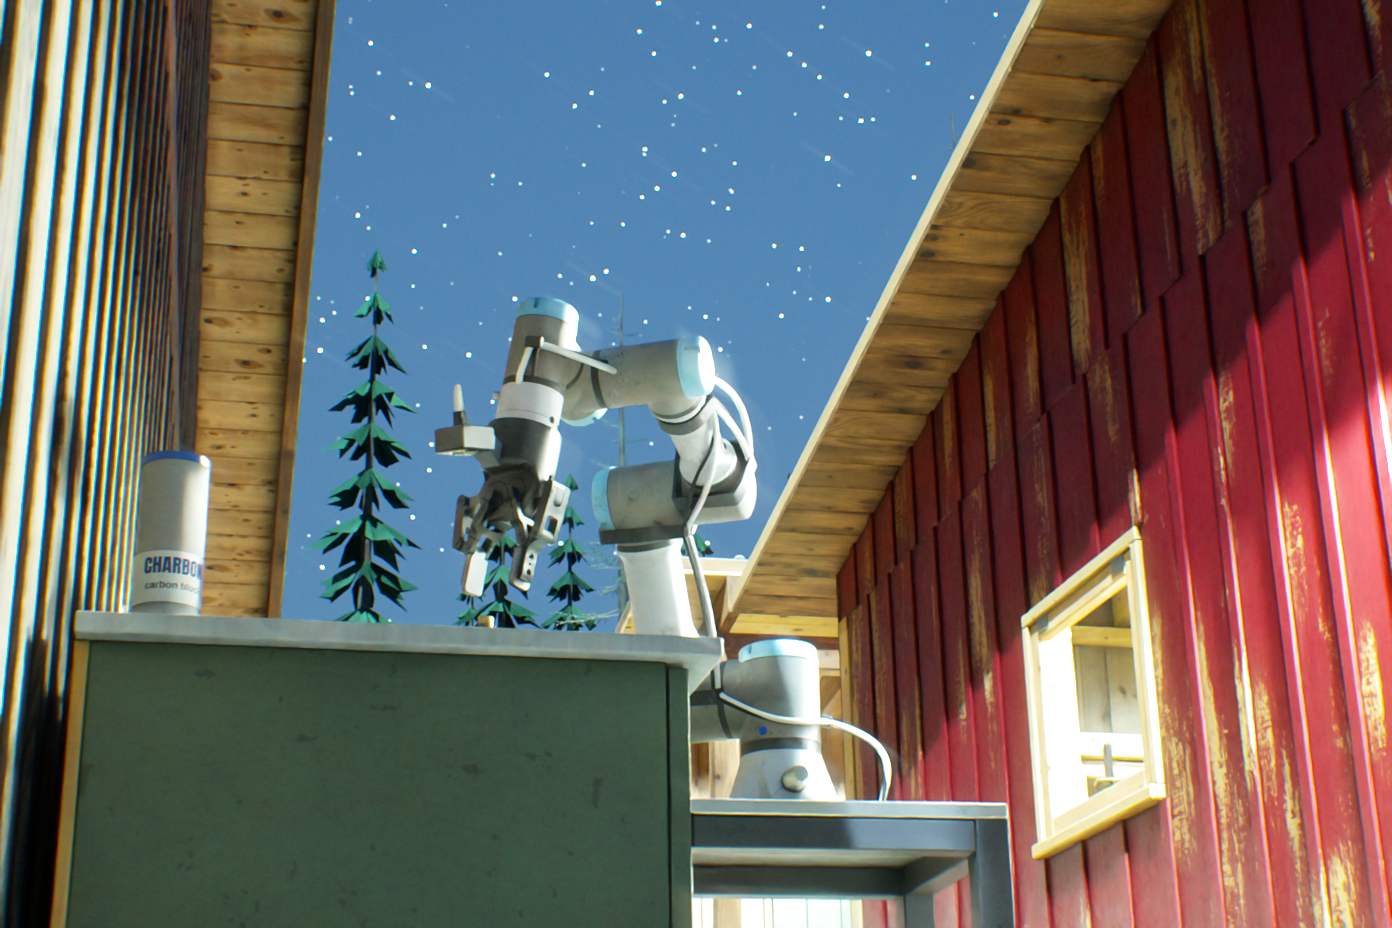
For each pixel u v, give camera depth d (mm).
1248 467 3964
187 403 5823
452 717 1756
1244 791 3901
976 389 5432
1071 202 4899
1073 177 4896
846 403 5734
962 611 5436
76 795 1670
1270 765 3812
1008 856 2265
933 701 5641
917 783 5730
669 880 1756
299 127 6327
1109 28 4480
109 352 2432
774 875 2501
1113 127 4685
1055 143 4808
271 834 1691
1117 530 4533
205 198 6461
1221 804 3987
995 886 2251
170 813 1680
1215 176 4161
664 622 2430
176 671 1720
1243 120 4069
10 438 1394
